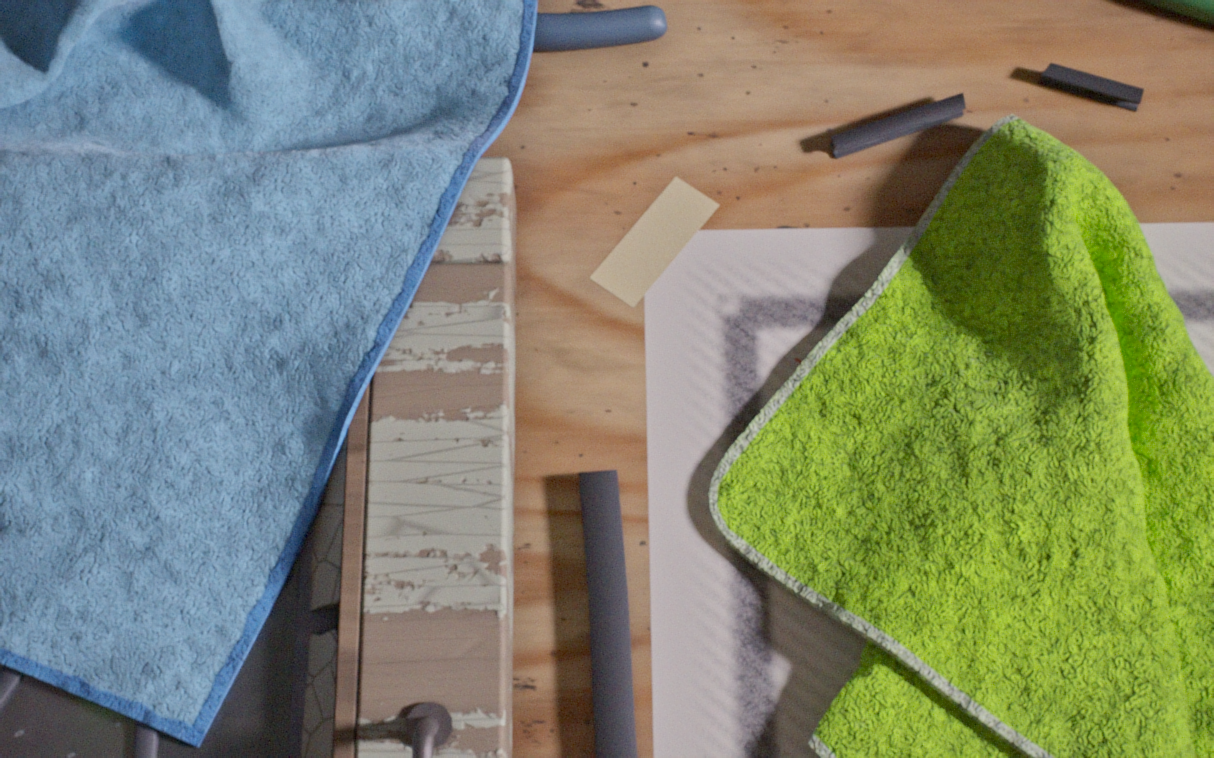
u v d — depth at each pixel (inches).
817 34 26.21
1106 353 22.99
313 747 21.29
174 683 21.67
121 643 21.84
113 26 26.11
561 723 22.49
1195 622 22.72
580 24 25.61
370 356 22.72
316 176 23.65
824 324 24.49
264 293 23.16
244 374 23.07
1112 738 21.77
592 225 25.07
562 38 25.66
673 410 24.04
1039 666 22.20
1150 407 23.29
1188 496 23.06
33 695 22.67
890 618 22.22
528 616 23.00
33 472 22.67
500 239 23.46
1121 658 22.19
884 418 23.64
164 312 23.18
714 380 24.19
